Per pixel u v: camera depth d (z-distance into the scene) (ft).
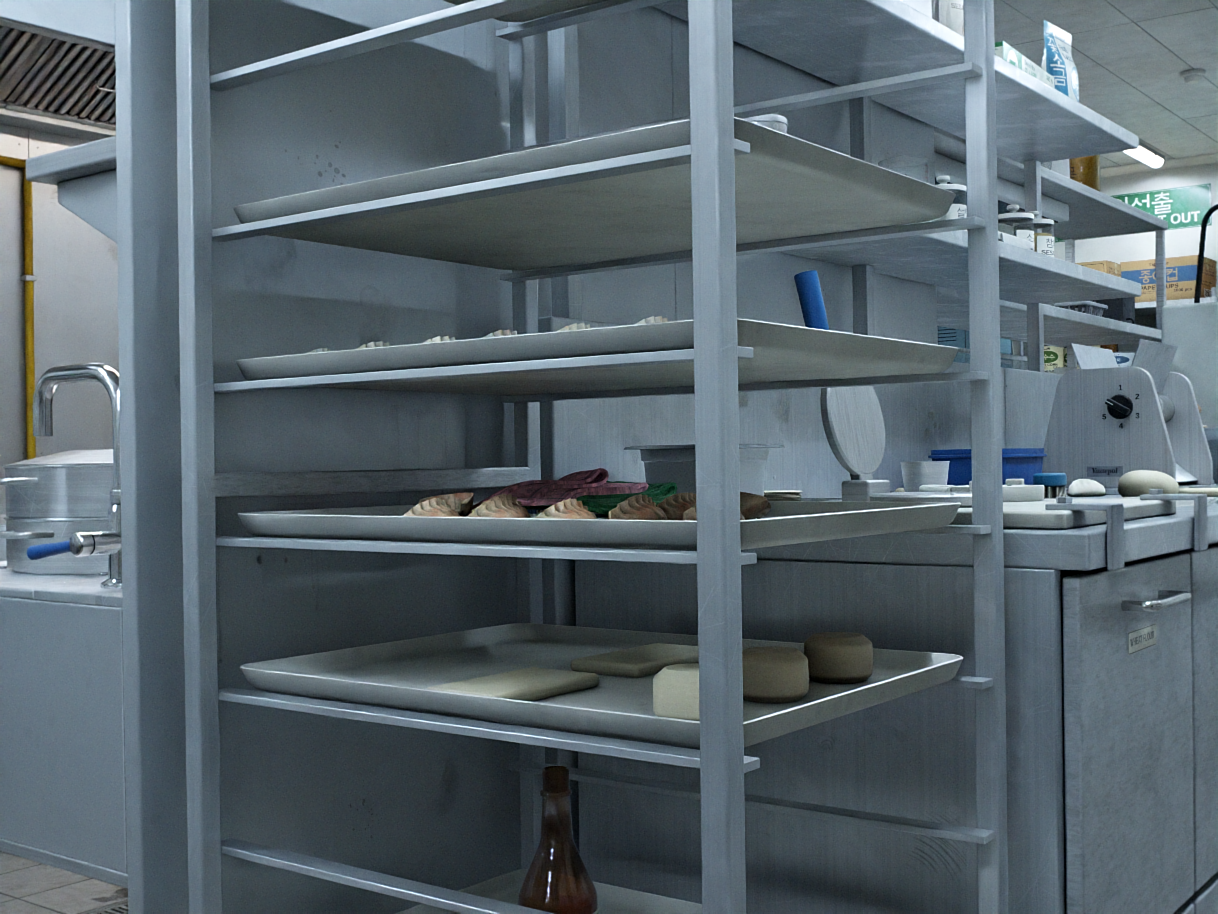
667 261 5.425
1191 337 12.792
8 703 5.189
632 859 5.942
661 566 5.841
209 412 4.653
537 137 6.313
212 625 4.651
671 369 4.325
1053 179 11.639
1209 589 6.171
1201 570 6.071
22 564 5.857
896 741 5.209
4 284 13.668
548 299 6.359
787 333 3.779
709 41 3.395
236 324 4.984
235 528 4.969
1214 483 10.466
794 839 5.472
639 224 4.722
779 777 5.510
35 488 5.804
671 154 3.563
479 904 4.018
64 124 13.799
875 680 4.629
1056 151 10.443
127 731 4.684
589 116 6.616
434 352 4.153
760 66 7.857
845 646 4.548
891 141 9.153
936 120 9.429
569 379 4.770
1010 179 11.521
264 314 5.083
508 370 3.897
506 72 6.151
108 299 14.579
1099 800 4.975
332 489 5.073
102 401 14.509
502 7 3.947
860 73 8.246
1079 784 4.844
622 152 3.743
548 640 5.755
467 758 5.897
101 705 4.830
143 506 4.672
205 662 4.626
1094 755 4.938
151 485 4.698
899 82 4.809
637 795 5.924
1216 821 6.226
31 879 10.541
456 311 5.881
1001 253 8.246
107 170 4.900
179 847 4.764
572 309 6.210
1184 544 5.690
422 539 4.217
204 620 4.626
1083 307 14.038
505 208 4.385
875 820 4.885
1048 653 4.862
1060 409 9.235
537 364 3.834
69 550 5.017
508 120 6.158
